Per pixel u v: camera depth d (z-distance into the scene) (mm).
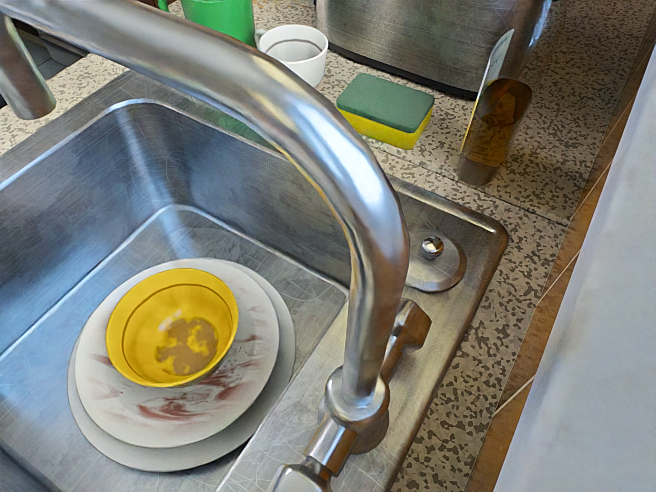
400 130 482
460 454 322
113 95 546
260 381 482
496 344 370
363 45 562
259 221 602
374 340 198
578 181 474
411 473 315
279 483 261
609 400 135
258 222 605
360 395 259
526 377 290
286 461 316
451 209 446
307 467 272
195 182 622
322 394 343
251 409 486
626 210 177
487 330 377
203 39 130
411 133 480
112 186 580
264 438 325
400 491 308
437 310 384
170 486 461
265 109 126
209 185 608
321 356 360
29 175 482
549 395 138
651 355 143
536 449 129
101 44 144
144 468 451
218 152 546
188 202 668
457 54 507
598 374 140
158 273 508
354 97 500
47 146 495
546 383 144
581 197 446
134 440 446
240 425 476
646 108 217
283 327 540
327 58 597
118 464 473
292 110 125
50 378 524
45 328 559
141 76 567
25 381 522
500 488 137
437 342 367
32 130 513
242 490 306
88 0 143
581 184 472
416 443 326
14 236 495
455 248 412
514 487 126
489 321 381
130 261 617
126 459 456
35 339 551
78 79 567
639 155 196
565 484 122
